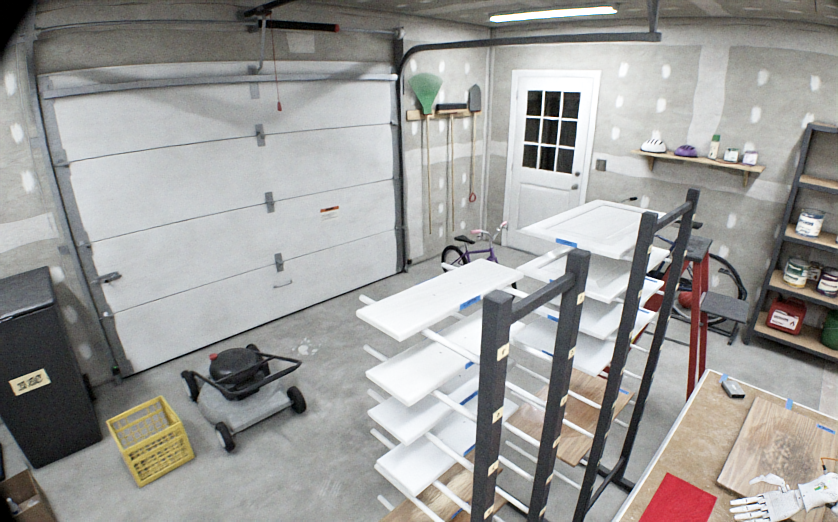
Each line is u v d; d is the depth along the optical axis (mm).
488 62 4864
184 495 2097
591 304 1618
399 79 3980
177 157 2819
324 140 3608
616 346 1418
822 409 2628
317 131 3536
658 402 2795
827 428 1495
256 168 3257
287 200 3527
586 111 4266
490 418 825
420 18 3999
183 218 2970
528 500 2130
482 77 4868
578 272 932
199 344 3324
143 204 2747
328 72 3444
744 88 3229
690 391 2308
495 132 5124
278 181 3421
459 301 997
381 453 2419
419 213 4781
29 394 2009
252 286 3526
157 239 2879
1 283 2150
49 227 2410
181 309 3145
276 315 3771
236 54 2940
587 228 1512
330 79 3430
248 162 3198
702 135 3578
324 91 3471
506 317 745
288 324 3727
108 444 2376
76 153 2366
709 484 1335
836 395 2746
